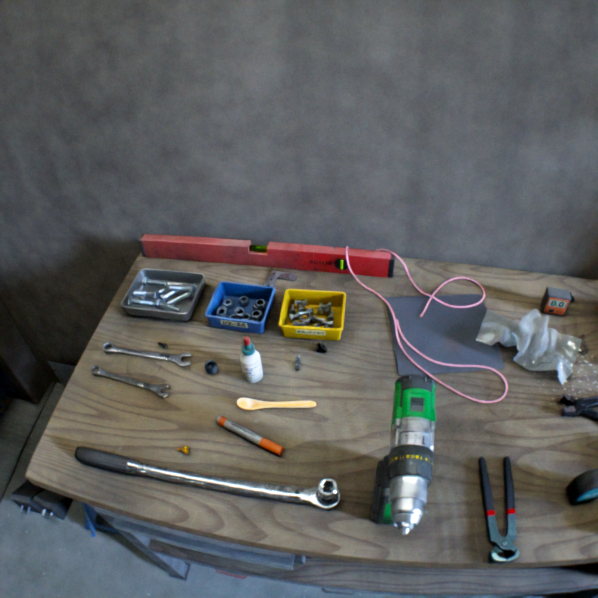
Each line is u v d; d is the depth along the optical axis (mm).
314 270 1114
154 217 1208
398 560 652
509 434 791
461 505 707
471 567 649
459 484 735
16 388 1848
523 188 952
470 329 968
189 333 1001
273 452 793
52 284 1492
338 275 1103
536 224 1007
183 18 819
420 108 881
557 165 891
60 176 1158
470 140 905
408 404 596
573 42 694
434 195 1017
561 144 855
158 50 877
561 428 785
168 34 848
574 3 637
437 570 1046
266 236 1190
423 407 592
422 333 968
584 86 750
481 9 705
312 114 937
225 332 999
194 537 777
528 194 959
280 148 1008
